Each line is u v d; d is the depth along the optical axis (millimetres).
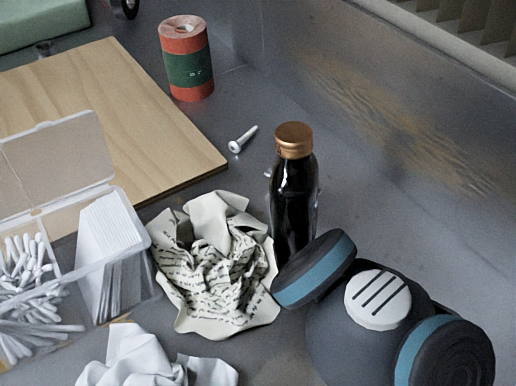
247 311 459
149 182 583
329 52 576
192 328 456
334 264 398
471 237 504
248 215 518
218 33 808
